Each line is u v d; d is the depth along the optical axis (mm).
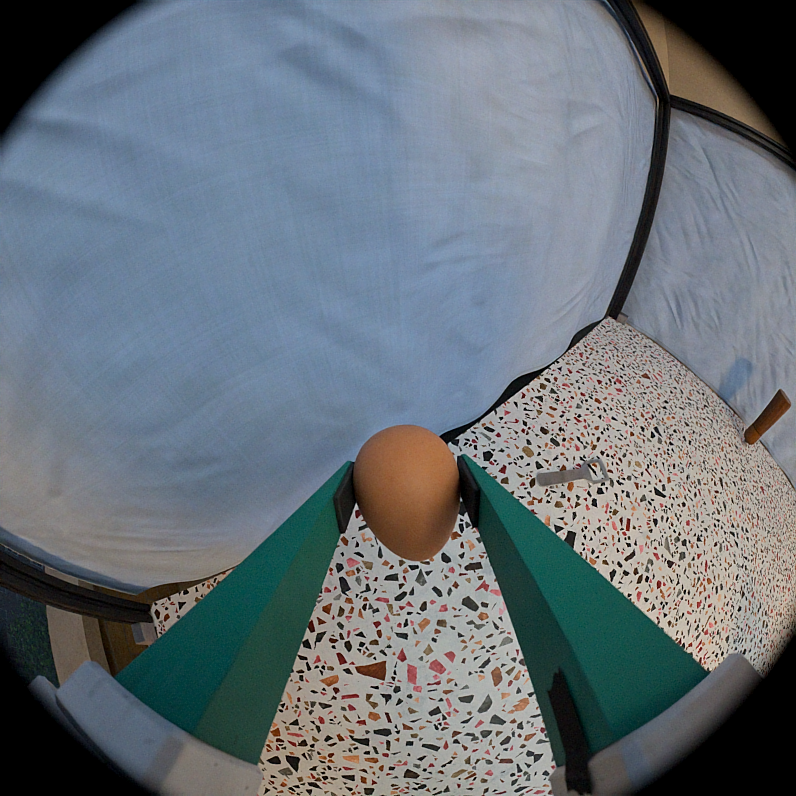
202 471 158
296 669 176
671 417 354
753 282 178
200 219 83
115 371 87
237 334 130
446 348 256
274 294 130
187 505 160
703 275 313
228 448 169
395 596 239
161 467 130
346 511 87
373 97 75
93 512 105
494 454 355
